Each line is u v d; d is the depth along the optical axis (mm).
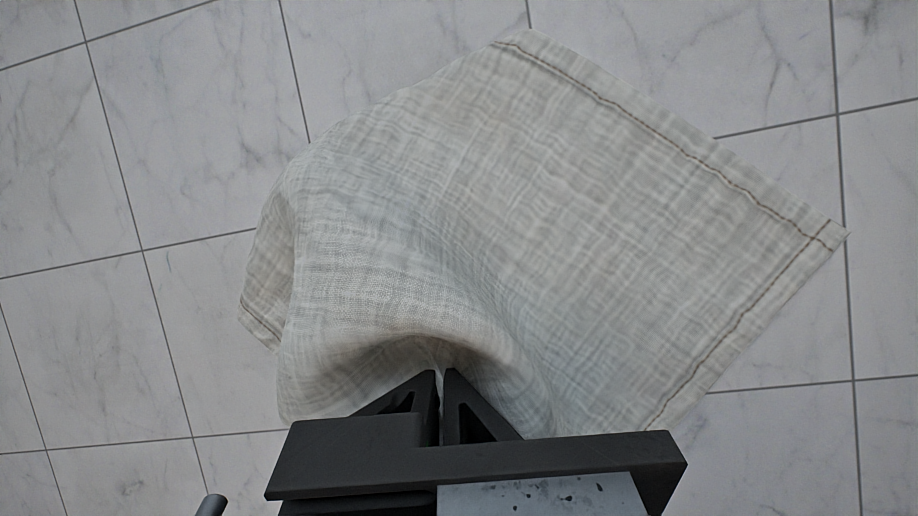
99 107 183
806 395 150
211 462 202
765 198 142
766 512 159
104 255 194
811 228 141
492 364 116
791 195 140
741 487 159
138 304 195
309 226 124
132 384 203
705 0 137
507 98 151
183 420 201
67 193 192
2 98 191
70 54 181
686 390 156
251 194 176
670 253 150
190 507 208
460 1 150
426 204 142
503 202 157
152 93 177
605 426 164
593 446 75
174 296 191
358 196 128
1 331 212
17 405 218
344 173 136
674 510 165
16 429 221
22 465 224
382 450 77
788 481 156
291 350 118
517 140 153
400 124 151
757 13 135
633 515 66
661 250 150
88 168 188
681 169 145
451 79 151
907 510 150
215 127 174
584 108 147
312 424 84
